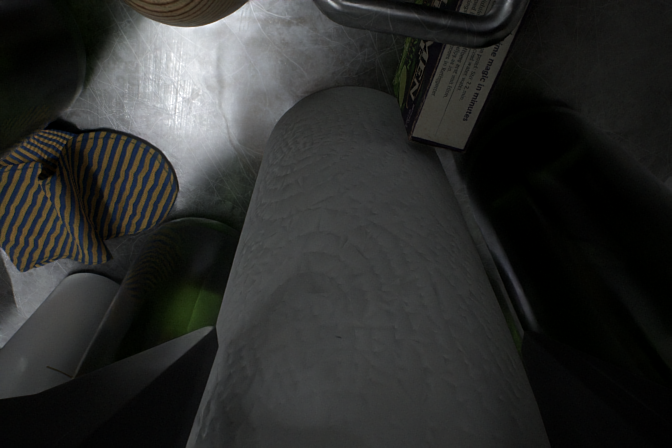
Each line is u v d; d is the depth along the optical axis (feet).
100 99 0.813
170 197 0.925
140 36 0.750
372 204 0.483
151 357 0.289
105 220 0.958
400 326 0.343
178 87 0.803
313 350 0.330
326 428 0.277
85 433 0.192
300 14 0.734
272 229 0.497
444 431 0.275
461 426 0.281
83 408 0.215
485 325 0.387
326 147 0.606
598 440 0.224
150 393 0.248
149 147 0.863
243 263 0.494
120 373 0.261
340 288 0.378
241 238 0.578
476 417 0.291
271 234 0.489
